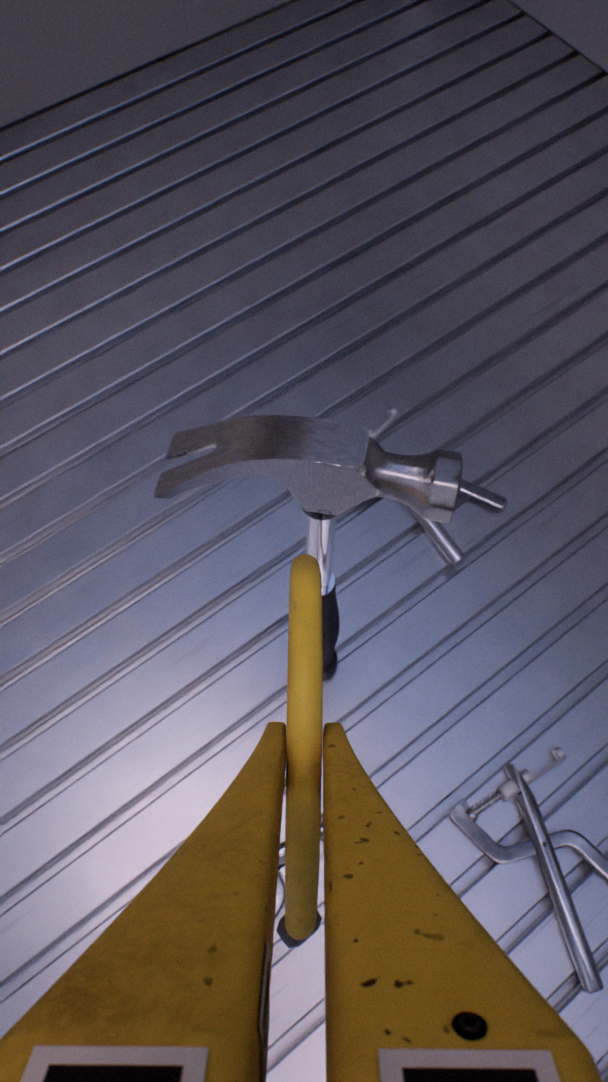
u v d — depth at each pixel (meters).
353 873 0.111
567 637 0.629
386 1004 0.087
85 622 0.623
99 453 0.687
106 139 0.853
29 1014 0.085
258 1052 0.086
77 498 0.668
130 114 0.871
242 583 0.645
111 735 0.585
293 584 0.173
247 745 0.585
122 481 0.677
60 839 0.554
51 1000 0.087
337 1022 0.087
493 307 0.779
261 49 0.925
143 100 0.892
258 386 0.722
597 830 0.568
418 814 0.569
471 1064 0.079
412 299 0.772
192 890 0.106
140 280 0.773
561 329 0.762
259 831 0.122
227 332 0.747
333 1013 0.089
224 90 0.895
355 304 0.767
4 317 0.747
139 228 0.800
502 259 0.814
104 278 0.771
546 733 0.596
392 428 0.722
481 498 0.669
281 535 0.659
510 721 0.599
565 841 0.556
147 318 0.752
